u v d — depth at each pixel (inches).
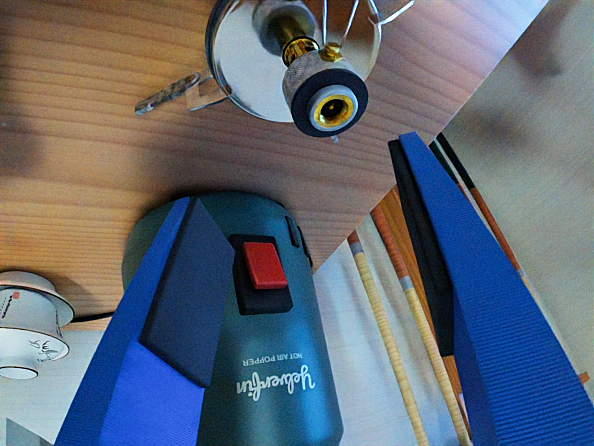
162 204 10.28
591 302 34.61
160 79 7.08
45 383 13.43
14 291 10.02
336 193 12.27
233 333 7.88
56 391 13.48
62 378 13.99
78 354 15.09
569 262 37.68
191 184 9.97
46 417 12.53
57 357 11.66
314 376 8.29
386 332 21.92
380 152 11.11
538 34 41.07
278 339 8.19
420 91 9.39
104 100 7.02
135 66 6.65
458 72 9.11
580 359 34.72
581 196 36.75
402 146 2.17
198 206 2.65
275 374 7.66
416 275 28.04
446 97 9.82
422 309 24.54
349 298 25.72
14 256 10.00
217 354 7.58
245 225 9.55
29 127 6.80
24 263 10.44
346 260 28.14
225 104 8.13
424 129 10.75
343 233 14.68
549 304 39.48
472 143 51.67
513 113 45.40
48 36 5.44
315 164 10.76
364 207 13.49
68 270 11.50
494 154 48.22
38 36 5.36
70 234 10.07
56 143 7.41
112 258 11.70
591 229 35.44
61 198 8.81
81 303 13.58
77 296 13.06
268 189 11.11
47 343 10.15
